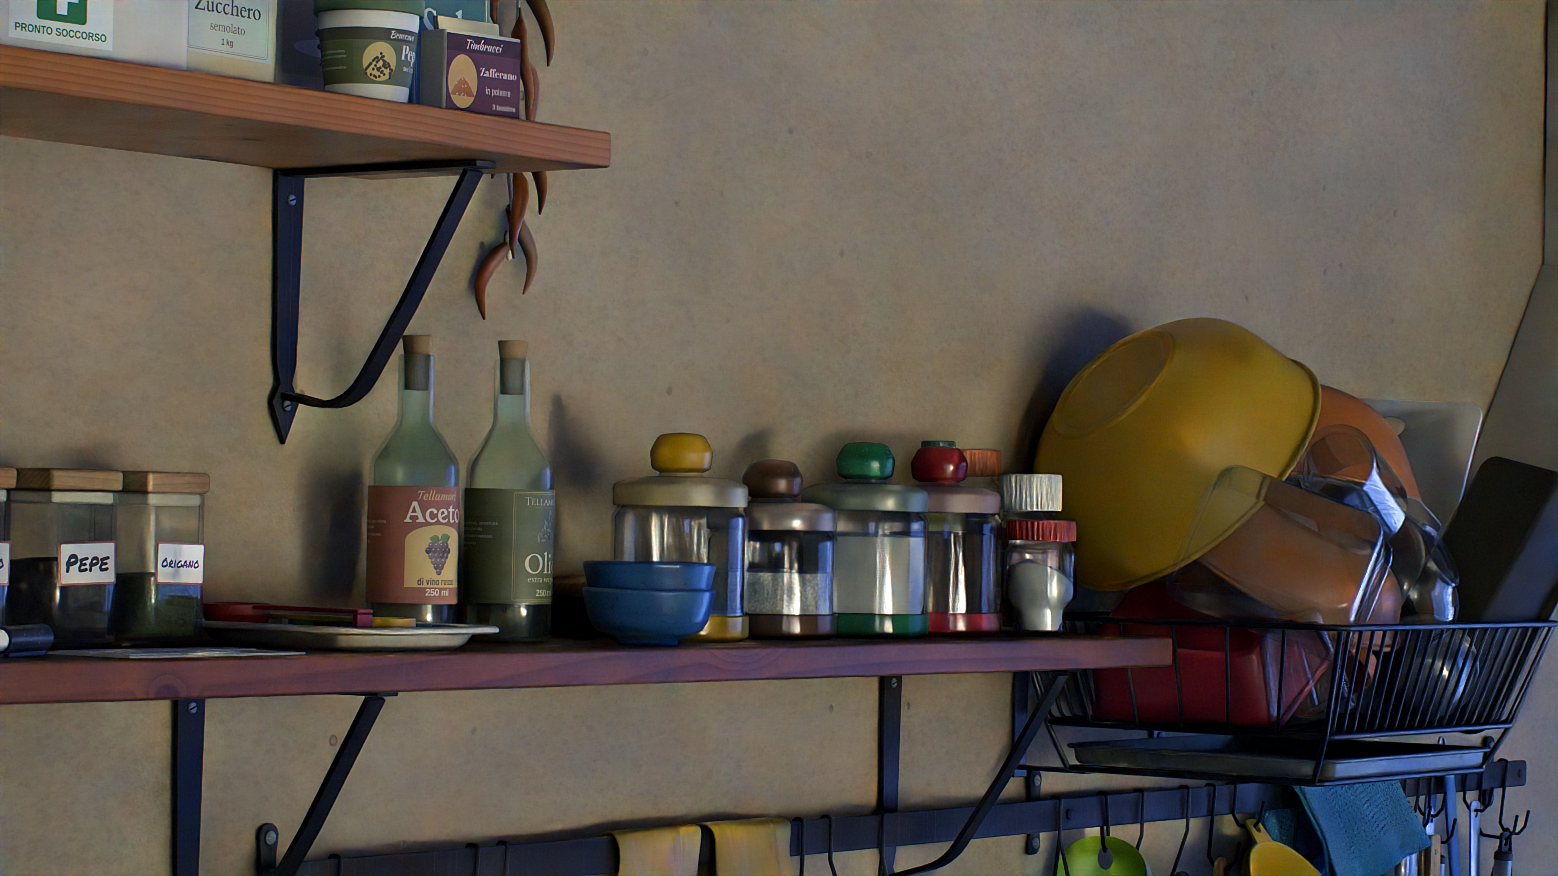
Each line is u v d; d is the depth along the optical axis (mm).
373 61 2186
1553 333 3734
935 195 2964
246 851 2369
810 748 2836
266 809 2383
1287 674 2913
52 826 2242
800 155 2824
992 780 3028
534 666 2277
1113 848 3074
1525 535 3067
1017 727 3048
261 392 2379
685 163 2715
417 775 2494
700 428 2729
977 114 3009
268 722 2384
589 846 2576
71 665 1984
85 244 2261
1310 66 3432
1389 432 3060
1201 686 2914
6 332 2213
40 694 1967
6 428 2213
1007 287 3042
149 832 2304
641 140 2676
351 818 2445
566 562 2614
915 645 2592
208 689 2063
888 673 2567
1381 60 3538
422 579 2357
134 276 2293
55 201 2242
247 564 2370
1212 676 2903
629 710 2667
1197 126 3275
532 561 2410
